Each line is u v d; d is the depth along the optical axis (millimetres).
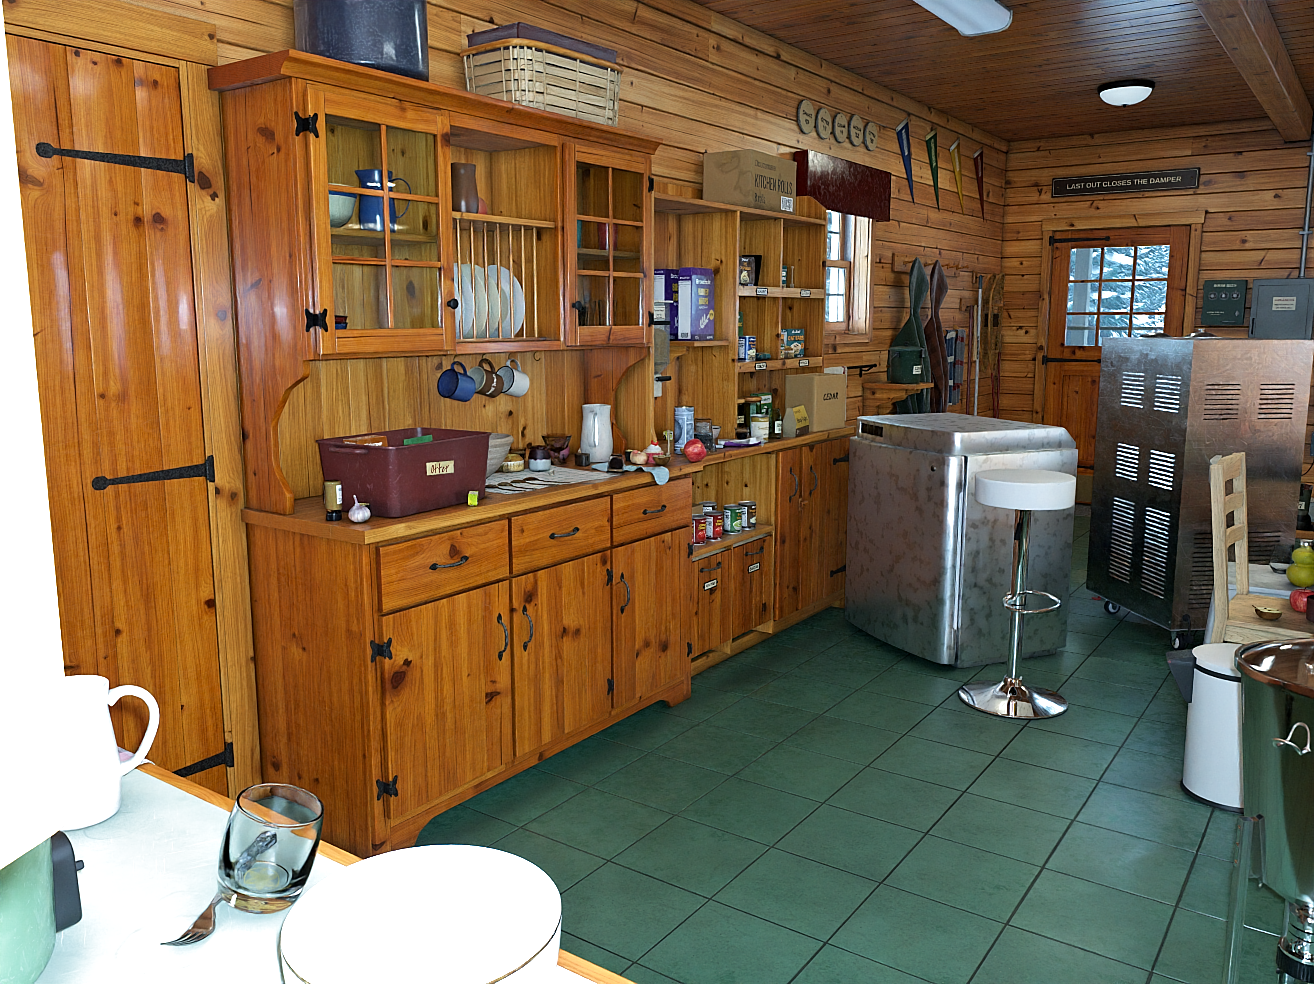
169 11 2577
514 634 3049
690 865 2722
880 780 3220
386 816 2733
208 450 2747
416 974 812
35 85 2325
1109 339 4812
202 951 858
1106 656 4391
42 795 296
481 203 3310
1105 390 4857
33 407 285
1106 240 7582
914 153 6465
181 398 2673
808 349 5050
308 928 779
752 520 4353
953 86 5973
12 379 280
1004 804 3060
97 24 2419
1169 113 6777
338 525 2615
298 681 2820
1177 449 4326
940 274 6693
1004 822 2951
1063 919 2476
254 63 2535
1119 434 4749
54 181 2376
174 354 2647
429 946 842
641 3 4108
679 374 4527
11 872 745
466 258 3444
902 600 4339
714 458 3955
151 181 2558
